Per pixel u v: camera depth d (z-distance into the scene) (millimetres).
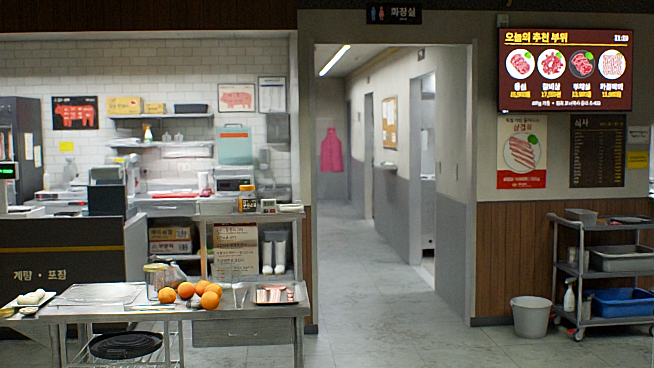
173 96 7049
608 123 4824
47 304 2706
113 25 4433
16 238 4509
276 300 2598
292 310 2543
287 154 7223
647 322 4501
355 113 11555
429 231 7337
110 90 6981
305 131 4625
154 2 4444
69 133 6983
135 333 2874
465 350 4371
